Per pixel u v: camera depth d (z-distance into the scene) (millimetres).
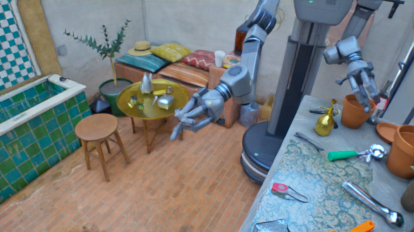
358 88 832
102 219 1571
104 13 2436
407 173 784
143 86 2035
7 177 1588
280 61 2390
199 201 1725
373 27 1837
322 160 868
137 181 1841
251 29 1006
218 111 722
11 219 1516
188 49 2721
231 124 2401
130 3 2687
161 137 2257
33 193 1692
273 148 1813
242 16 2346
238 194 1786
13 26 1693
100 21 2429
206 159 2059
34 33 1851
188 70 2450
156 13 2837
